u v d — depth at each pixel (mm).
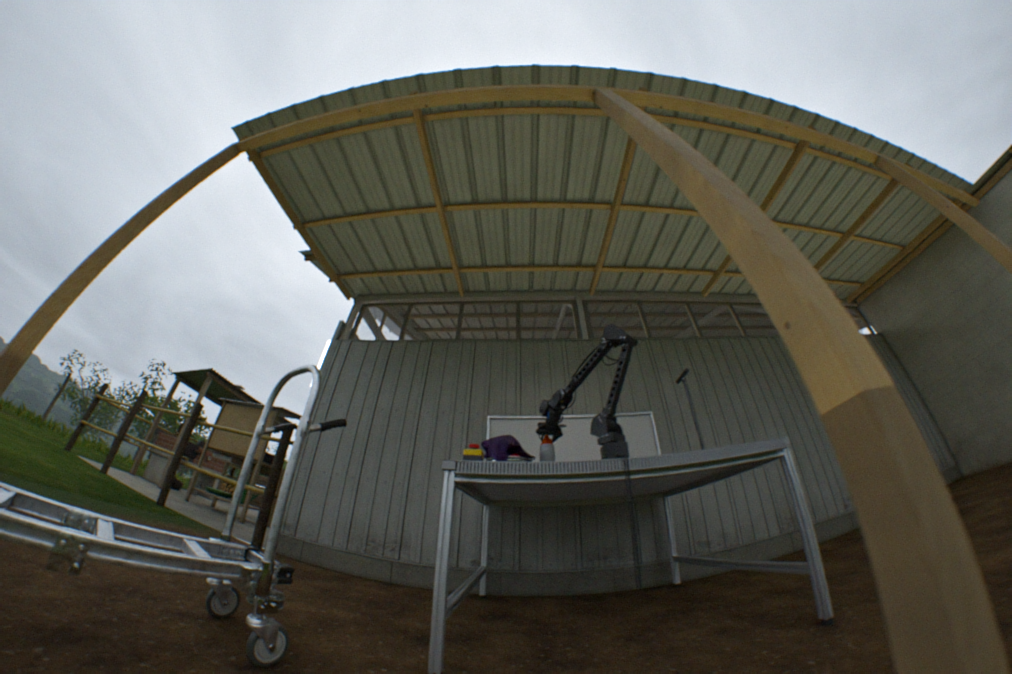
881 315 2603
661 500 1931
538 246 2825
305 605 913
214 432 3299
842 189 1765
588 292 3365
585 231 2670
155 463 3080
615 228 2574
